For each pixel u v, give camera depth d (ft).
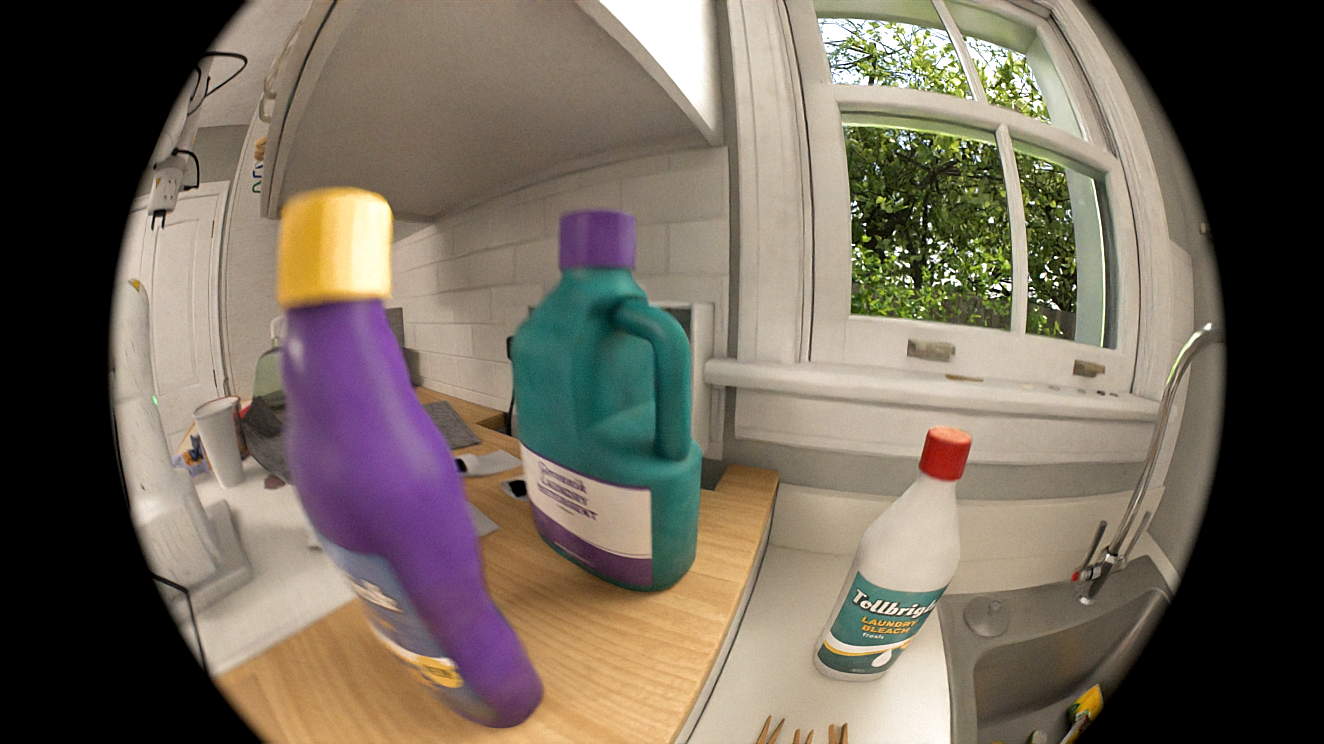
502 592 0.692
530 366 0.760
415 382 2.686
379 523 0.220
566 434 0.724
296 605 0.345
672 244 1.440
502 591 0.695
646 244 1.490
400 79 0.564
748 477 1.365
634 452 0.716
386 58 0.441
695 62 0.917
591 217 0.689
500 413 2.083
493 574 0.751
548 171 1.600
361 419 0.240
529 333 0.765
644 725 0.375
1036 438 0.847
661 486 0.680
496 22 0.475
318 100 0.436
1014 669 0.430
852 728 0.464
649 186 1.433
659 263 1.481
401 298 2.606
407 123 0.830
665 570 0.733
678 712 0.407
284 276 0.196
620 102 0.997
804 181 1.218
